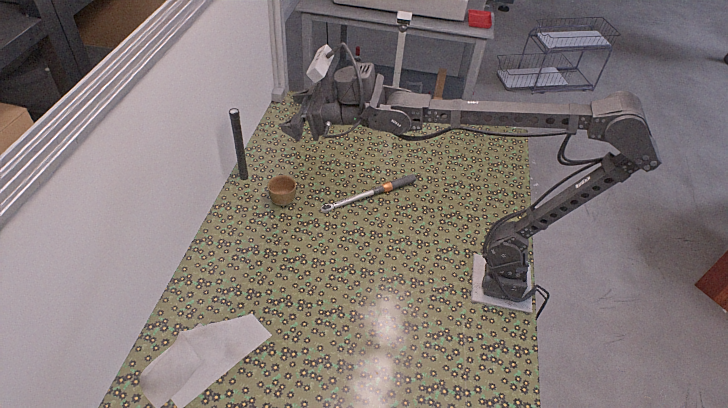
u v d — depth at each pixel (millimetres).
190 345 1098
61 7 886
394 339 1154
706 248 2357
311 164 1551
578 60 3358
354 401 1052
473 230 1395
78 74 959
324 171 1532
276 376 1081
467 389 1081
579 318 2062
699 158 2815
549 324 2036
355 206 1437
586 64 3465
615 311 2094
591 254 2299
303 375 1085
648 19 3989
